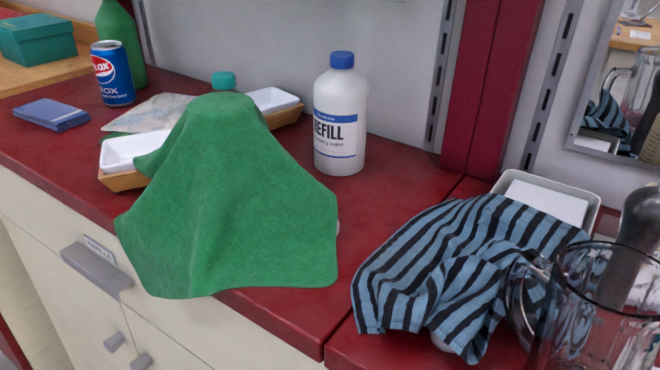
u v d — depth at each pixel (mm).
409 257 546
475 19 595
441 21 659
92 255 744
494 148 661
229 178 529
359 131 668
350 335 450
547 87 617
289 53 851
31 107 855
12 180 829
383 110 788
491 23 586
